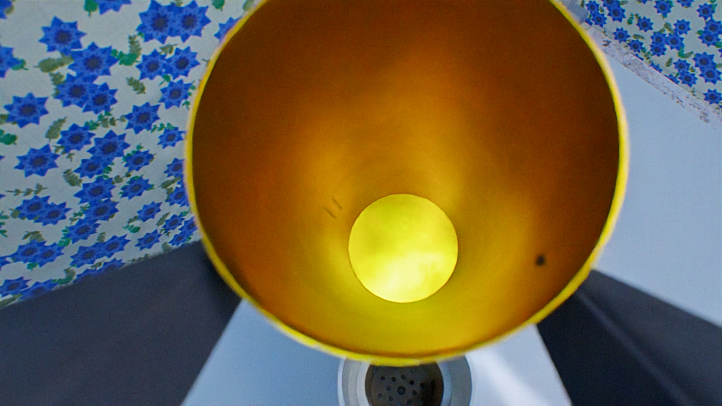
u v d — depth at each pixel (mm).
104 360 51
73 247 308
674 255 470
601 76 78
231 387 442
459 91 124
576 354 73
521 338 447
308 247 147
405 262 217
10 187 245
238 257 85
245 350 455
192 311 73
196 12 248
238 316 468
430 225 220
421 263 216
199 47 266
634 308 68
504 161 131
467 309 114
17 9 190
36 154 242
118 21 223
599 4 564
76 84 230
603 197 77
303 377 443
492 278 126
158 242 370
